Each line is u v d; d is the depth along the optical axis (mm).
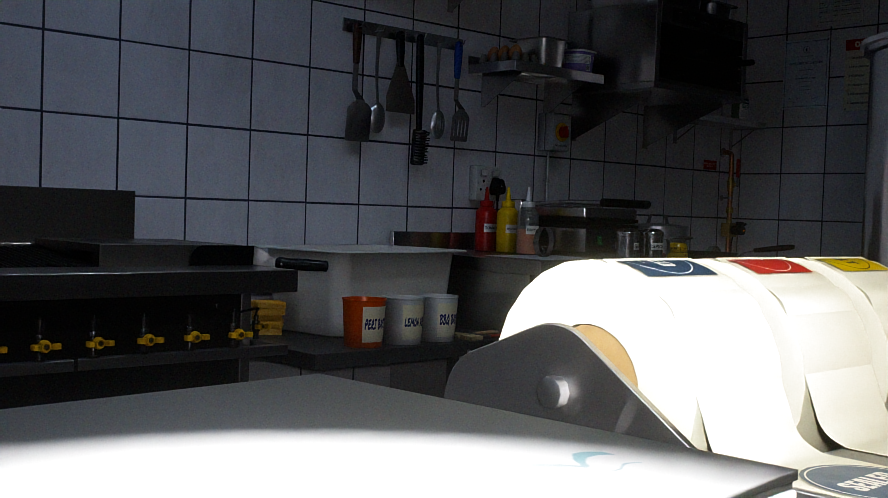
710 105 4104
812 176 4585
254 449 224
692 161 4587
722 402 313
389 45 3413
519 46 3554
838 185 4500
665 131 4254
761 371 331
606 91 3866
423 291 3054
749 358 328
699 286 335
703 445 313
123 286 2151
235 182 3051
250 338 2518
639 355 320
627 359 326
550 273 346
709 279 343
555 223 3574
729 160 4709
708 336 317
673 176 4497
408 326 2731
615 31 3816
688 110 4176
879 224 519
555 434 250
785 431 330
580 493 198
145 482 195
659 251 3398
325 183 3268
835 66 4511
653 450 237
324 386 306
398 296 2827
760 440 319
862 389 371
